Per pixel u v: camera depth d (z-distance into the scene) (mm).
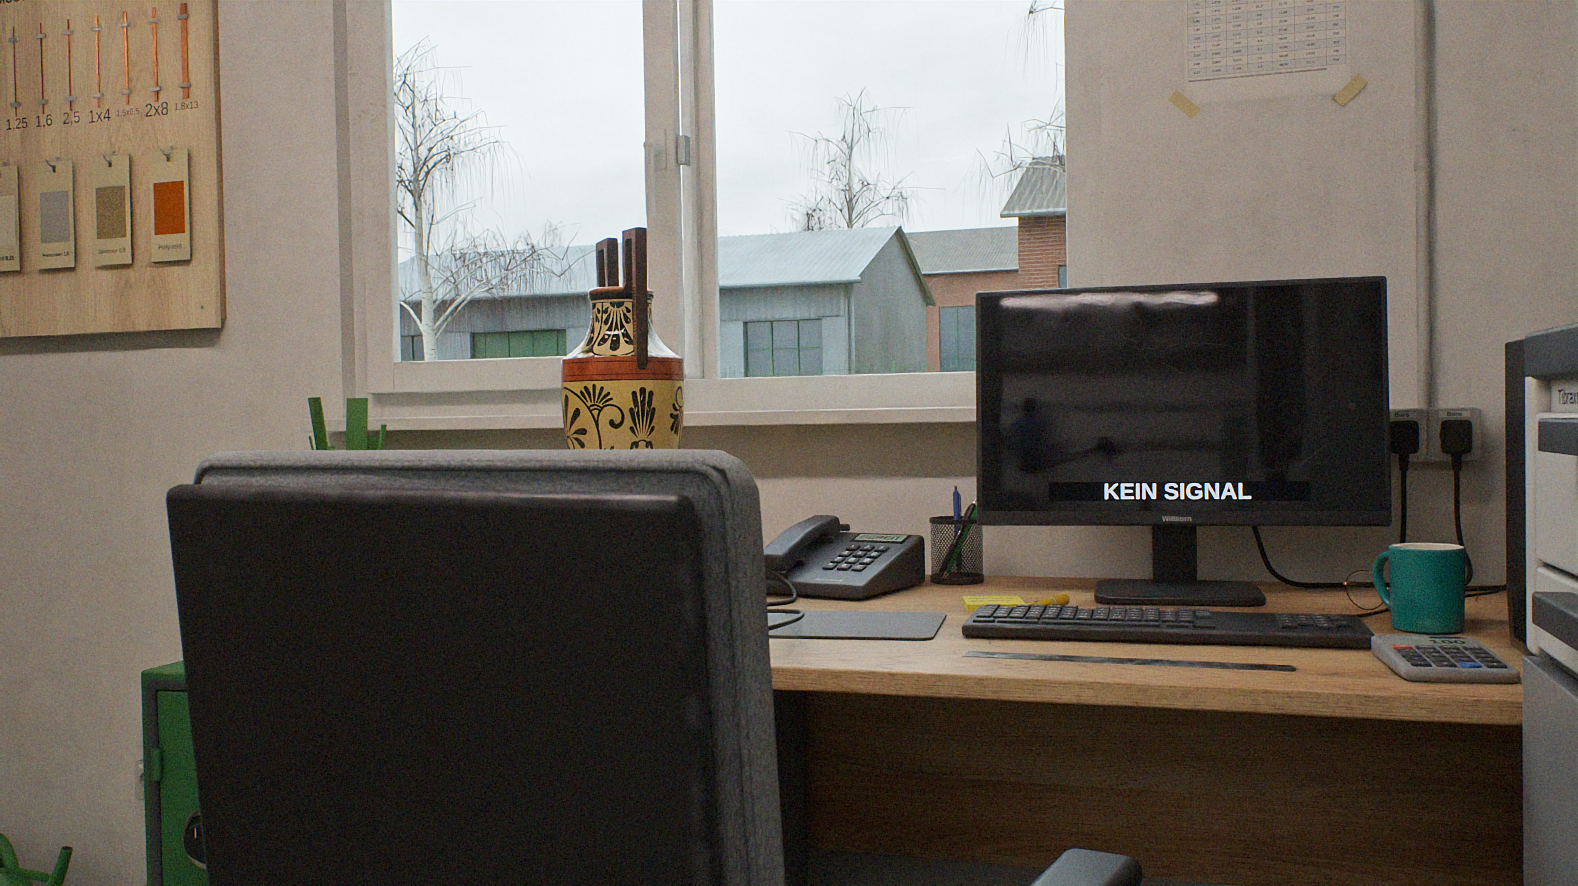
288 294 2480
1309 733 1772
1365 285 1715
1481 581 1875
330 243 2449
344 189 2461
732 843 667
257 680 797
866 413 2051
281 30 2469
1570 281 1830
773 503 2197
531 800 697
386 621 736
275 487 779
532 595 679
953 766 1922
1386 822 1745
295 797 792
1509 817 1700
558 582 670
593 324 1687
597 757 670
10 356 2691
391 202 2425
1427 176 1861
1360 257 1912
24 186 2615
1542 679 1038
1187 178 1982
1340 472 1712
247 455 828
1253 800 1796
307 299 2467
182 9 2484
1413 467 1898
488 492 693
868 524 2148
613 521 647
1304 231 1934
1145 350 1777
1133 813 1845
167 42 2500
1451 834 1722
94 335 2624
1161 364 1771
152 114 2515
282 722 790
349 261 2473
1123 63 2006
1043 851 1885
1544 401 1042
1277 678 1239
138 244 2533
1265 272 1952
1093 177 2061
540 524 671
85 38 2559
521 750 696
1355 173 1911
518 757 698
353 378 2481
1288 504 1725
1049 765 1879
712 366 2290
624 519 644
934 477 2112
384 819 755
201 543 809
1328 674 1253
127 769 2627
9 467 2700
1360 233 1911
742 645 655
